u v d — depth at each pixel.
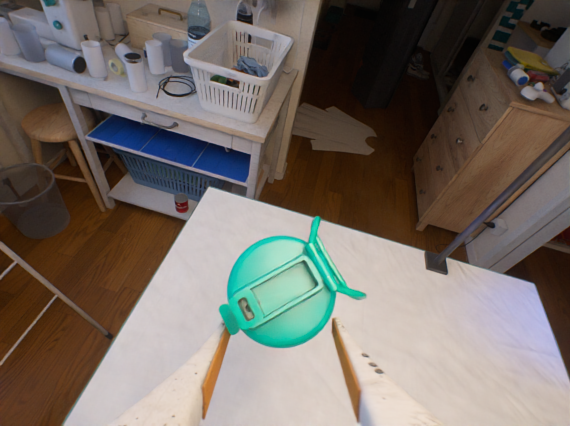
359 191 2.155
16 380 1.130
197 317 0.662
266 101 1.203
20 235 1.502
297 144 2.391
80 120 1.280
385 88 2.821
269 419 0.564
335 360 0.653
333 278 0.176
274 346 0.178
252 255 0.190
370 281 0.799
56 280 1.391
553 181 1.456
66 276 1.411
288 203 1.959
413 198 2.208
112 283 1.427
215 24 1.476
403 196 2.203
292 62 1.521
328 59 3.596
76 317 1.305
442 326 0.750
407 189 2.263
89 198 1.717
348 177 2.235
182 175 1.519
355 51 3.917
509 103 1.324
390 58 2.595
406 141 2.702
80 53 1.207
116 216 1.670
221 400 0.571
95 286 1.404
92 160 1.429
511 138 1.431
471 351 0.721
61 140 1.371
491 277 0.880
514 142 1.441
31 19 1.185
